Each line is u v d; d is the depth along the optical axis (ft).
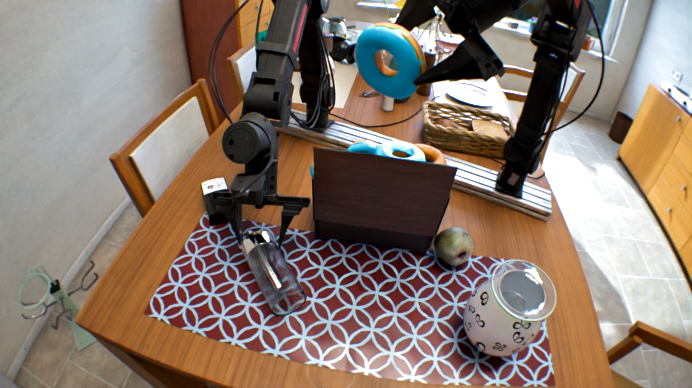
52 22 3.142
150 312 1.635
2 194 2.891
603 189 6.825
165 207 2.276
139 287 1.751
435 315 1.744
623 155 7.583
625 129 8.412
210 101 3.252
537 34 1.643
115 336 1.488
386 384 1.449
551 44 1.601
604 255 5.226
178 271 1.867
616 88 9.233
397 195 1.745
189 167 2.645
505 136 2.944
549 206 2.332
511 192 2.403
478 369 1.494
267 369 1.478
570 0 1.251
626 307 4.308
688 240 4.680
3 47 2.460
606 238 5.568
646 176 6.483
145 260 1.905
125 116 5.269
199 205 2.314
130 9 4.651
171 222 2.169
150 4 5.121
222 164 2.693
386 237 2.023
